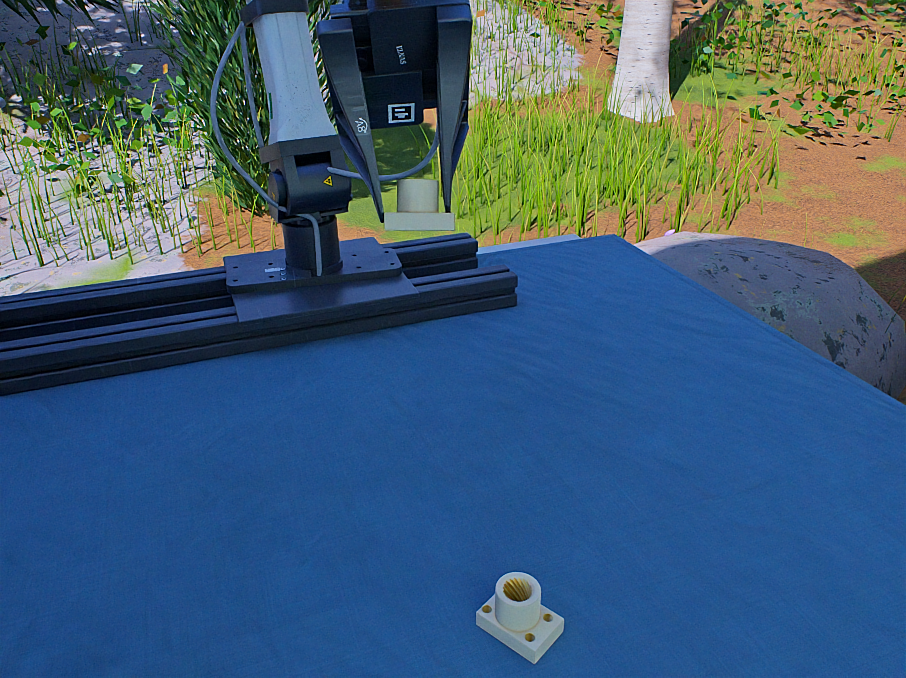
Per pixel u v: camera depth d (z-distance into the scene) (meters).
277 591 0.494
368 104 0.494
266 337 0.789
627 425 0.659
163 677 0.437
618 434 0.647
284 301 0.796
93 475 0.608
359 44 0.468
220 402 0.704
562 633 0.460
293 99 0.750
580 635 0.458
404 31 0.442
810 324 1.739
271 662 0.445
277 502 0.574
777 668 0.436
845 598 0.482
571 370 0.747
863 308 1.829
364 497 0.577
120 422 0.676
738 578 0.498
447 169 0.469
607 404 0.690
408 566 0.512
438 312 0.850
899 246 3.248
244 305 0.789
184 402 0.705
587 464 0.610
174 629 0.468
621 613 0.473
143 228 3.266
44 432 0.664
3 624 0.474
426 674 0.436
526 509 0.562
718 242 2.095
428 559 0.517
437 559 0.517
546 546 0.527
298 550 0.527
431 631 0.463
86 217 3.142
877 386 1.771
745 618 0.469
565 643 0.453
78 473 0.611
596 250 1.043
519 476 0.597
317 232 0.805
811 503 0.564
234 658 0.448
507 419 0.670
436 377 0.739
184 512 0.566
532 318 0.854
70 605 0.487
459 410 0.685
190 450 0.636
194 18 2.883
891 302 2.745
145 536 0.543
